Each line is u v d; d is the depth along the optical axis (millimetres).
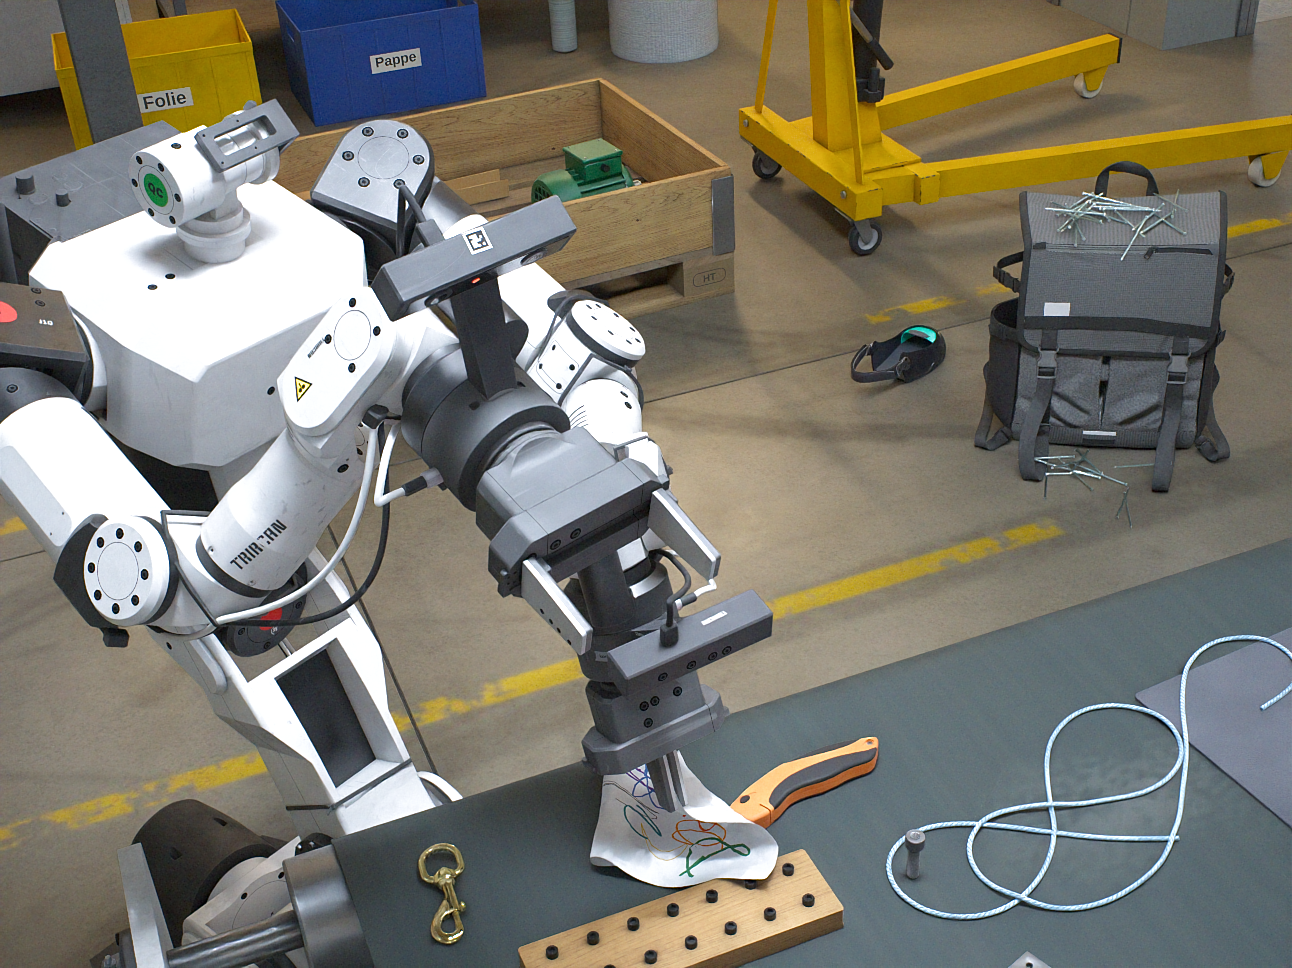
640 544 1222
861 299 4064
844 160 4339
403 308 903
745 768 1428
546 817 1388
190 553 1116
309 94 5250
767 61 4503
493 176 4403
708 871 1313
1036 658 1538
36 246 1389
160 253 1366
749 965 1243
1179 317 3190
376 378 1014
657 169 4321
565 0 5722
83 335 1317
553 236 945
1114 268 3159
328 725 1685
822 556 3137
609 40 5939
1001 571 3069
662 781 1305
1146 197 3256
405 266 902
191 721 2806
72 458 1188
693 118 5211
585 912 1295
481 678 2870
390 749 1691
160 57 4995
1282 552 1666
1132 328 3216
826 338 3896
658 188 3879
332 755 1687
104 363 1326
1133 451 3406
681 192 3913
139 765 2717
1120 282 3171
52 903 2462
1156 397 3305
